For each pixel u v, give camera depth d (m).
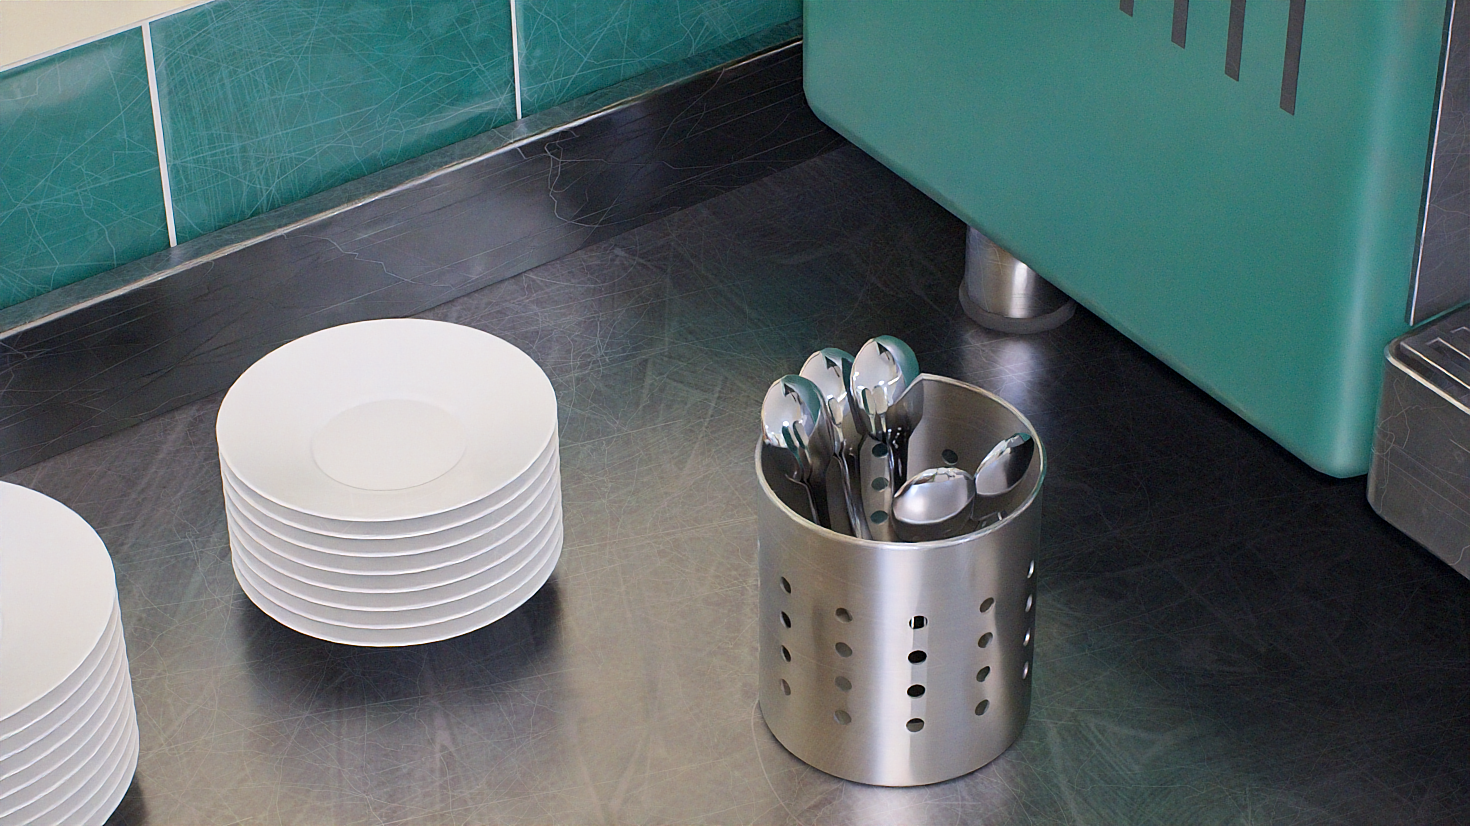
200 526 1.198
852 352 1.281
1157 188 1.105
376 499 1.108
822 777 1.091
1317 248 1.048
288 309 1.263
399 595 1.122
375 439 1.142
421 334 1.174
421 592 1.123
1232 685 1.126
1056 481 1.216
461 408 1.153
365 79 1.256
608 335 1.291
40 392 1.213
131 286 1.215
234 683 1.130
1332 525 1.194
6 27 1.155
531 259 1.324
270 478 1.110
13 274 1.204
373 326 1.175
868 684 1.062
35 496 1.080
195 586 1.171
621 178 1.331
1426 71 1.001
